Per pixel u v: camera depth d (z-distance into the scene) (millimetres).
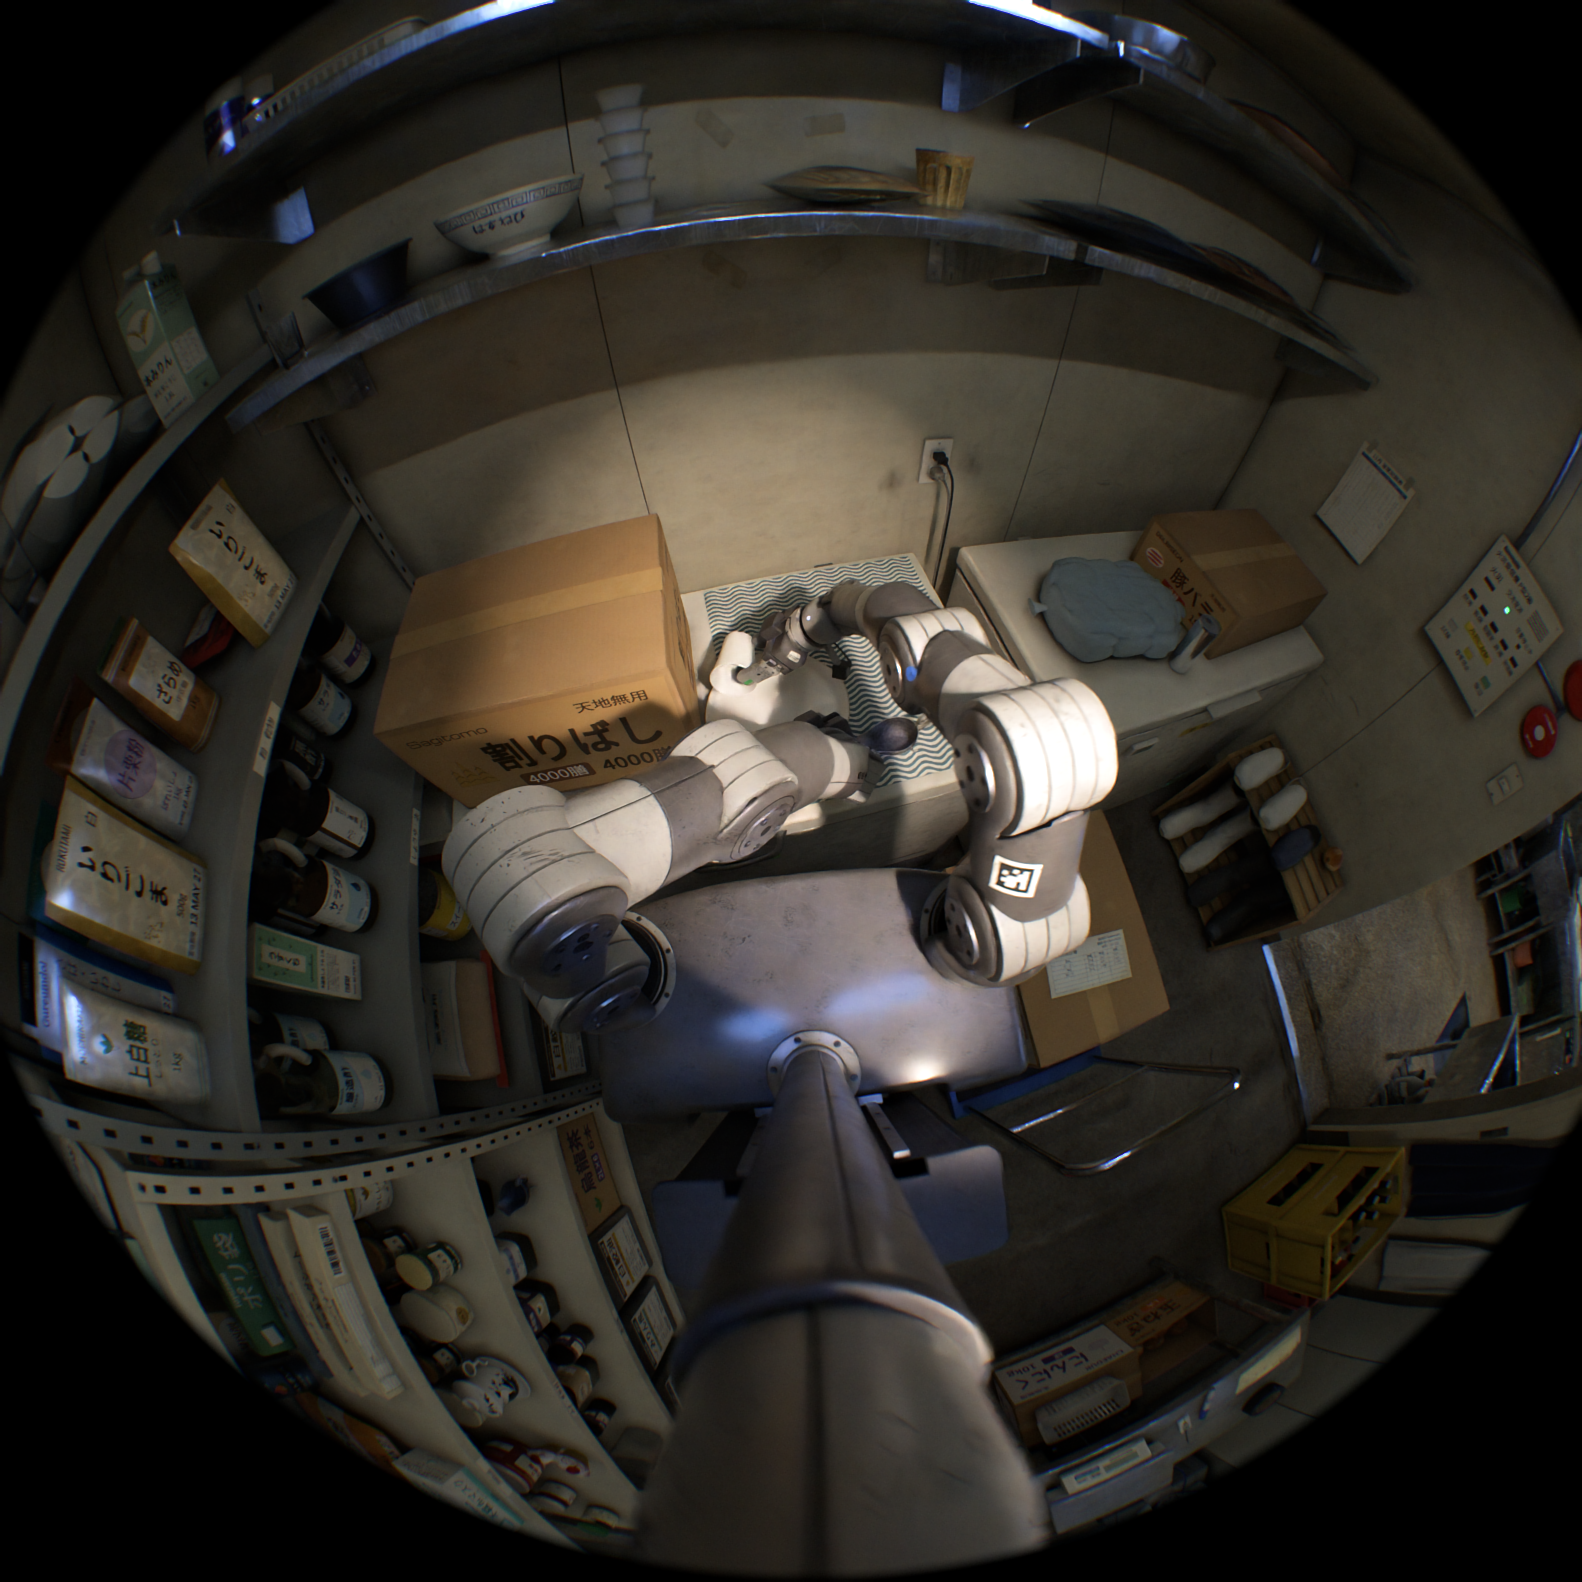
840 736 671
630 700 704
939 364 874
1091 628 967
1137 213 563
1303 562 1054
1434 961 1187
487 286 363
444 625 716
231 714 459
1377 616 876
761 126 425
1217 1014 1333
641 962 388
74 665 231
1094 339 843
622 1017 400
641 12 158
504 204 328
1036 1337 758
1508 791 457
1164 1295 655
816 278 683
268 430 364
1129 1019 816
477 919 233
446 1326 280
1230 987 1377
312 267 339
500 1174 764
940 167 441
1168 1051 1294
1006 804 305
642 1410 399
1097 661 1044
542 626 706
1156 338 836
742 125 419
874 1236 66
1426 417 499
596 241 366
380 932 675
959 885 404
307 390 428
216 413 415
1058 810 308
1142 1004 828
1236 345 835
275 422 375
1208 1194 963
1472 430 368
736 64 317
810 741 443
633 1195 1054
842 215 400
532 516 943
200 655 483
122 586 343
